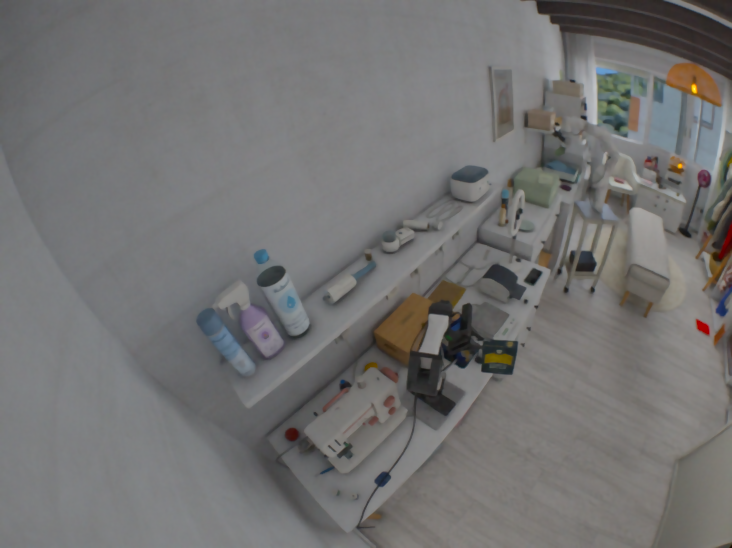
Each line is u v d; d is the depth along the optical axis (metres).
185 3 0.349
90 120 0.335
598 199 1.649
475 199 1.211
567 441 1.254
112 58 0.305
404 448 0.926
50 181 0.309
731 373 0.730
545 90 2.135
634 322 1.683
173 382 0.692
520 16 1.361
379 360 1.272
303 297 0.960
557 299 2.150
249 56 0.531
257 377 0.722
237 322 0.804
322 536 0.734
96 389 0.323
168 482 0.336
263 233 0.770
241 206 0.693
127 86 0.366
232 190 0.659
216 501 0.430
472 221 1.696
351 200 0.955
